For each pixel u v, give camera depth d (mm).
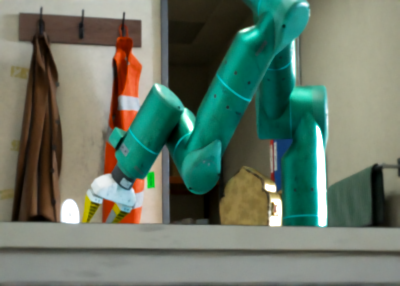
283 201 2636
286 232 1563
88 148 4118
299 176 2604
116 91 4133
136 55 4225
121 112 3987
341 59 6001
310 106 2629
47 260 1471
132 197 2554
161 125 2438
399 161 5139
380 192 5204
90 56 4177
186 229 1522
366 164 5585
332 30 6164
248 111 8034
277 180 6271
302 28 2346
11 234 1453
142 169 2475
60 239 1471
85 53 4174
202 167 2388
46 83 3974
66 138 4102
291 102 2638
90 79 4163
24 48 4116
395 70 5222
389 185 5269
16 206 3925
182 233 1520
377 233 1603
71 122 4117
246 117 8090
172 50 8962
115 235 1493
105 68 4185
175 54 9082
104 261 1493
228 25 8306
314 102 2630
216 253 1539
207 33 8503
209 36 8584
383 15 5391
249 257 1552
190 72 9436
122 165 2469
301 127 2630
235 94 2348
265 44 2320
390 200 5252
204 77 9461
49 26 4135
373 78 5510
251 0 2359
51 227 1470
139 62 4124
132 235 1499
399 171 5137
